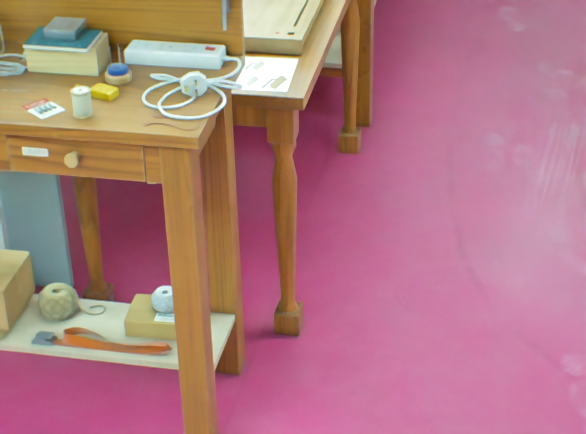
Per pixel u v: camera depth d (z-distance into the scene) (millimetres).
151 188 4164
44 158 2729
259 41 3200
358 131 4316
